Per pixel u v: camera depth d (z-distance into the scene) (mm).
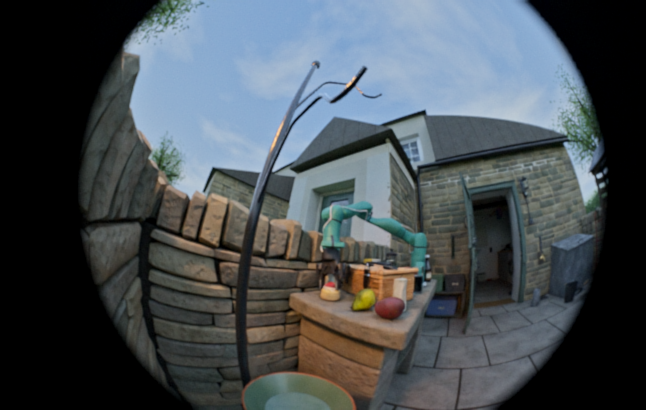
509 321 675
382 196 1777
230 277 381
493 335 615
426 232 2518
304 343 444
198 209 346
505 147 1837
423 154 3240
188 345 156
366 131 2126
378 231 1647
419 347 905
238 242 445
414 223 2588
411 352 638
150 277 161
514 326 527
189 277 276
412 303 472
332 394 139
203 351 185
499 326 705
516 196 1569
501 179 1871
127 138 55
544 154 1236
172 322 160
